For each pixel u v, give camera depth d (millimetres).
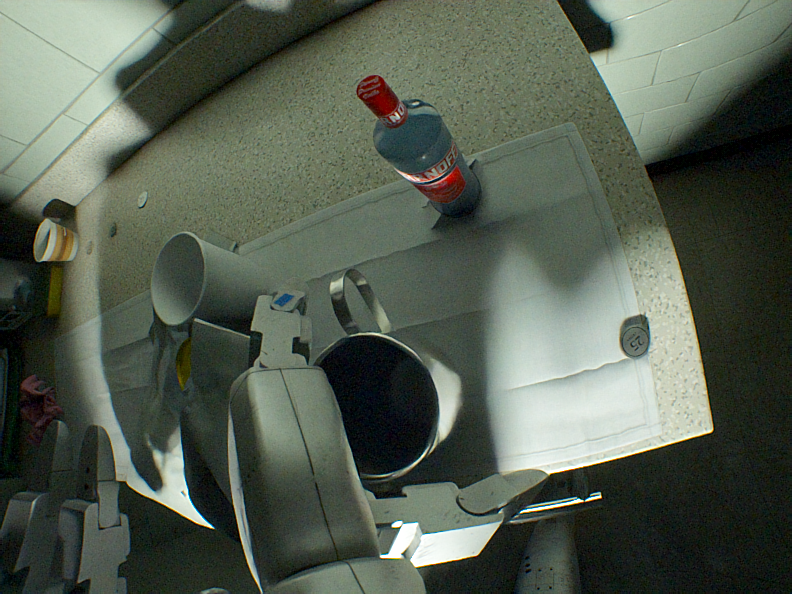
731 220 925
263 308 189
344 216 356
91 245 549
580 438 260
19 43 330
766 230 882
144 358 450
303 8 369
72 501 171
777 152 889
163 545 1108
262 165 405
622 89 613
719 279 928
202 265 369
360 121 364
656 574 884
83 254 562
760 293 874
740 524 828
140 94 418
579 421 263
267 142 407
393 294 329
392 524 131
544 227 289
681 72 564
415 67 349
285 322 182
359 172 357
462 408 247
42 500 185
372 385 308
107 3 309
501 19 321
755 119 757
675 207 1000
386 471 237
